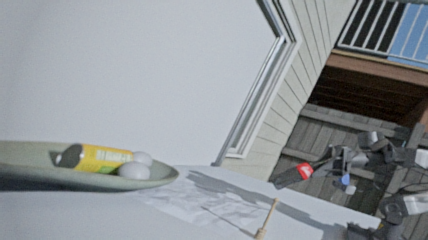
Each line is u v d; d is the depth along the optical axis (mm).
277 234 541
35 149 490
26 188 428
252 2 967
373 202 2392
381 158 650
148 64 666
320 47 2343
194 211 530
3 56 469
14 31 471
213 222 500
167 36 680
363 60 2672
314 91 4002
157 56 681
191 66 832
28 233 317
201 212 537
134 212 423
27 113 501
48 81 502
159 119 804
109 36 550
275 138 2267
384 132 2428
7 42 469
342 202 2446
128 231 351
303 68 2165
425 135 2388
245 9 948
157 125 807
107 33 546
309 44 2032
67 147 479
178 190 652
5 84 477
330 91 3951
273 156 2465
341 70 3124
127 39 582
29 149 484
